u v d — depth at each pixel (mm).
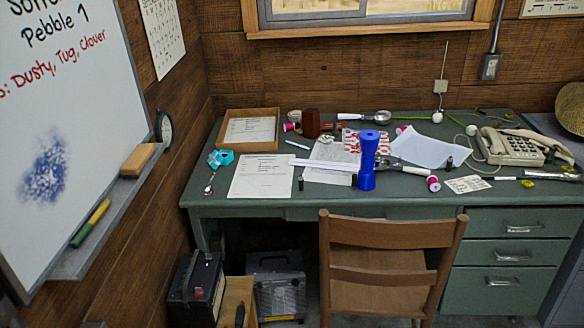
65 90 716
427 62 1665
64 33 716
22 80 610
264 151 1518
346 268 1084
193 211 1326
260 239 2156
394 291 1260
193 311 1164
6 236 572
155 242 1138
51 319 685
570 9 1512
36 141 638
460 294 1463
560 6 1508
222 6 1584
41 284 637
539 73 1667
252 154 1503
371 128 1633
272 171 1390
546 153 1336
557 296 1501
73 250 708
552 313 1550
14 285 580
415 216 1264
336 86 1748
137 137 1007
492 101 1748
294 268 1574
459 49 1628
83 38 776
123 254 946
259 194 1276
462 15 1572
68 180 720
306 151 1499
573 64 1638
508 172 1304
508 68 1662
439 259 1453
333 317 1706
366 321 1679
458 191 1230
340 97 1777
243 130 1663
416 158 1410
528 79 1684
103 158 842
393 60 1668
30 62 628
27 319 628
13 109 590
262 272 1566
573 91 1571
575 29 1561
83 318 785
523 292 1438
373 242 963
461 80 1702
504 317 1658
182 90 1402
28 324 630
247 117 1788
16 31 599
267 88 1772
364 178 1238
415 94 1749
